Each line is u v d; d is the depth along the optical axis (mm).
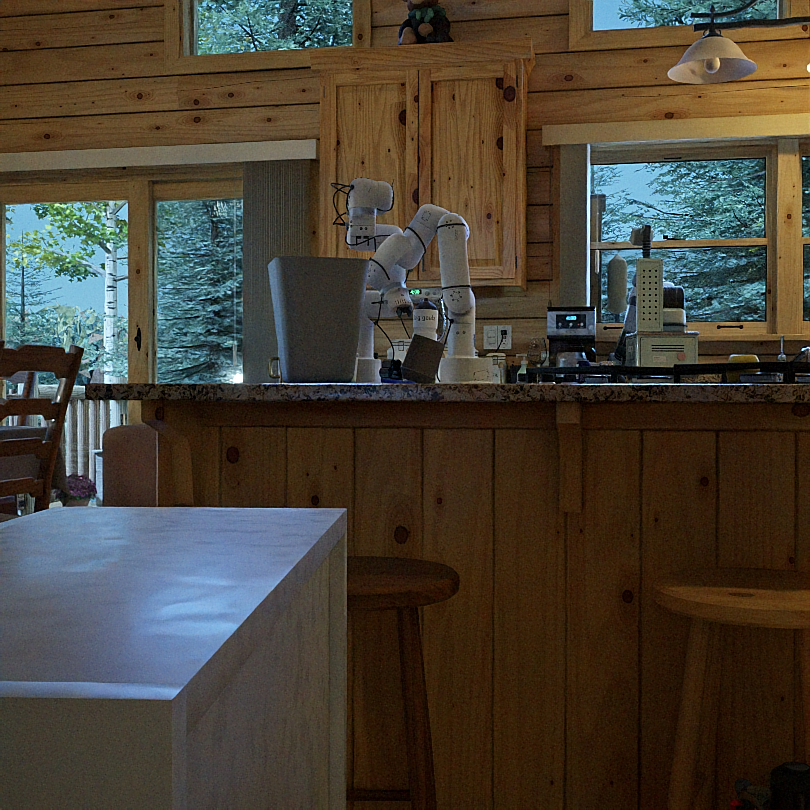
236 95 5224
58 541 940
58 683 481
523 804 1939
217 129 5242
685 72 4368
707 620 1517
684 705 1577
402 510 1977
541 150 4939
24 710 459
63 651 540
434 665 1968
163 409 1867
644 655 1895
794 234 4709
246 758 712
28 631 585
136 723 457
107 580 745
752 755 1861
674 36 4794
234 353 5074
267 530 1019
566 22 4915
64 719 458
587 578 1913
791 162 4709
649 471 1890
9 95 5459
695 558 1876
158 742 457
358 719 1997
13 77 5460
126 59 5331
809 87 4710
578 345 4562
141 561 829
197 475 2024
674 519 1882
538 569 1930
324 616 1147
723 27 4234
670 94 4825
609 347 4894
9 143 5464
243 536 976
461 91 4683
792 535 1844
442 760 1967
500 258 4669
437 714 1968
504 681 1944
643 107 4845
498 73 4649
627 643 1900
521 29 4952
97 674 496
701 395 1649
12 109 5459
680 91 4820
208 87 5248
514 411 1919
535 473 1929
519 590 1937
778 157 4719
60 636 574
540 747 1932
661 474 1886
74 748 458
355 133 4777
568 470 1864
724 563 1867
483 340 4991
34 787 459
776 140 4733
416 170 4724
